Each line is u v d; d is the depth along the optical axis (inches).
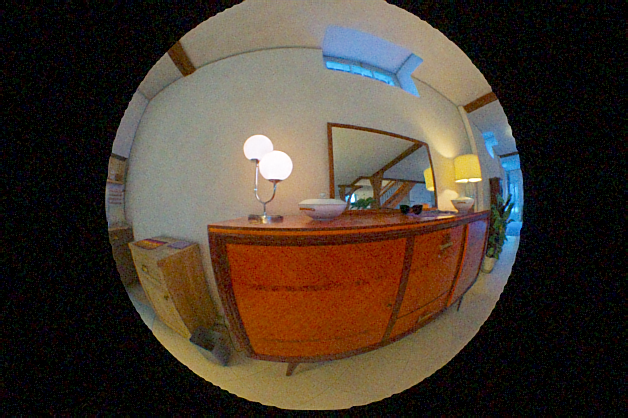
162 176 29.15
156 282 13.62
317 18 19.77
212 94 31.66
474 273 21.72
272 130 33.85
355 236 16.42
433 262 18.65
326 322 16.28
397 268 17.65
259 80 33.61
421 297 18.36
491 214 47.92
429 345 15.23
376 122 37.27
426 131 40.00
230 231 14.71
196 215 30.90
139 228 26.12
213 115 31.84
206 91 31.31
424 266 18.35
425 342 17.54
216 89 31.82
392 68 47.51
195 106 30.86
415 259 18.08
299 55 35.33
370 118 37.08
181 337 13.17
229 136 32.48
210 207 31.54
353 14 15.54
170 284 15.70
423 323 18.30
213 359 11.51
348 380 13.02
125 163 19.82
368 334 17.01
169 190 29.62
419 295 18.27
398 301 17.61
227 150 32.38
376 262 17.25
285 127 34.24
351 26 22.48
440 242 18.89
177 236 29.68
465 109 41.44
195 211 30.89
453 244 19.51
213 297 30.40
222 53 28.55
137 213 26.14
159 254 16.54
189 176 30.79
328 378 14.63
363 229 16.43
